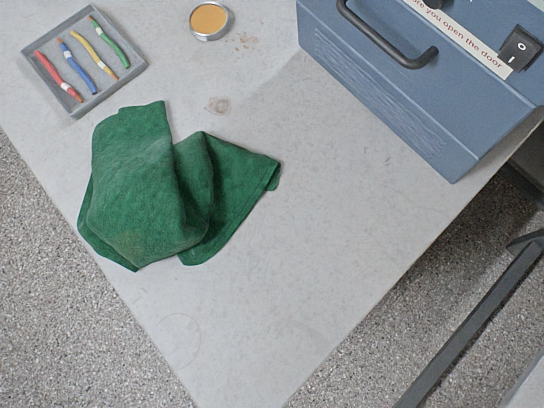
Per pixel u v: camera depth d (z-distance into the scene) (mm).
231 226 598
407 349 1297
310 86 686
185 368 537
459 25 375
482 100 422
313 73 695
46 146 652
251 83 689
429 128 543
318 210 610
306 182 626
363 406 1242
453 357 1113
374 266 581
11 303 1358
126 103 678
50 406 1250
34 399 1257
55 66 702
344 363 1284
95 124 665
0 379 1278
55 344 1312
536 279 1369
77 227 598
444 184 623
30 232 1442
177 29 731
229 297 568
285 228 601
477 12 349
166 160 590
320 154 642
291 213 609
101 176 593
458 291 1357
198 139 622
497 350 1293
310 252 589
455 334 1138
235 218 603
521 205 1459
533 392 591
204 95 682
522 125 657
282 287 572
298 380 531
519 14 319
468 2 350
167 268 583
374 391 1256
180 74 697
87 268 1396
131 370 1283
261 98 679
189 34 727
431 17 397
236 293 570
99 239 585
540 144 1312
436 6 356
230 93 683
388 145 647
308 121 663
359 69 578
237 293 570
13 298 1363
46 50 714
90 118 669
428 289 1360
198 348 545
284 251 589
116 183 573
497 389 1255
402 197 616
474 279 1370
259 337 549
